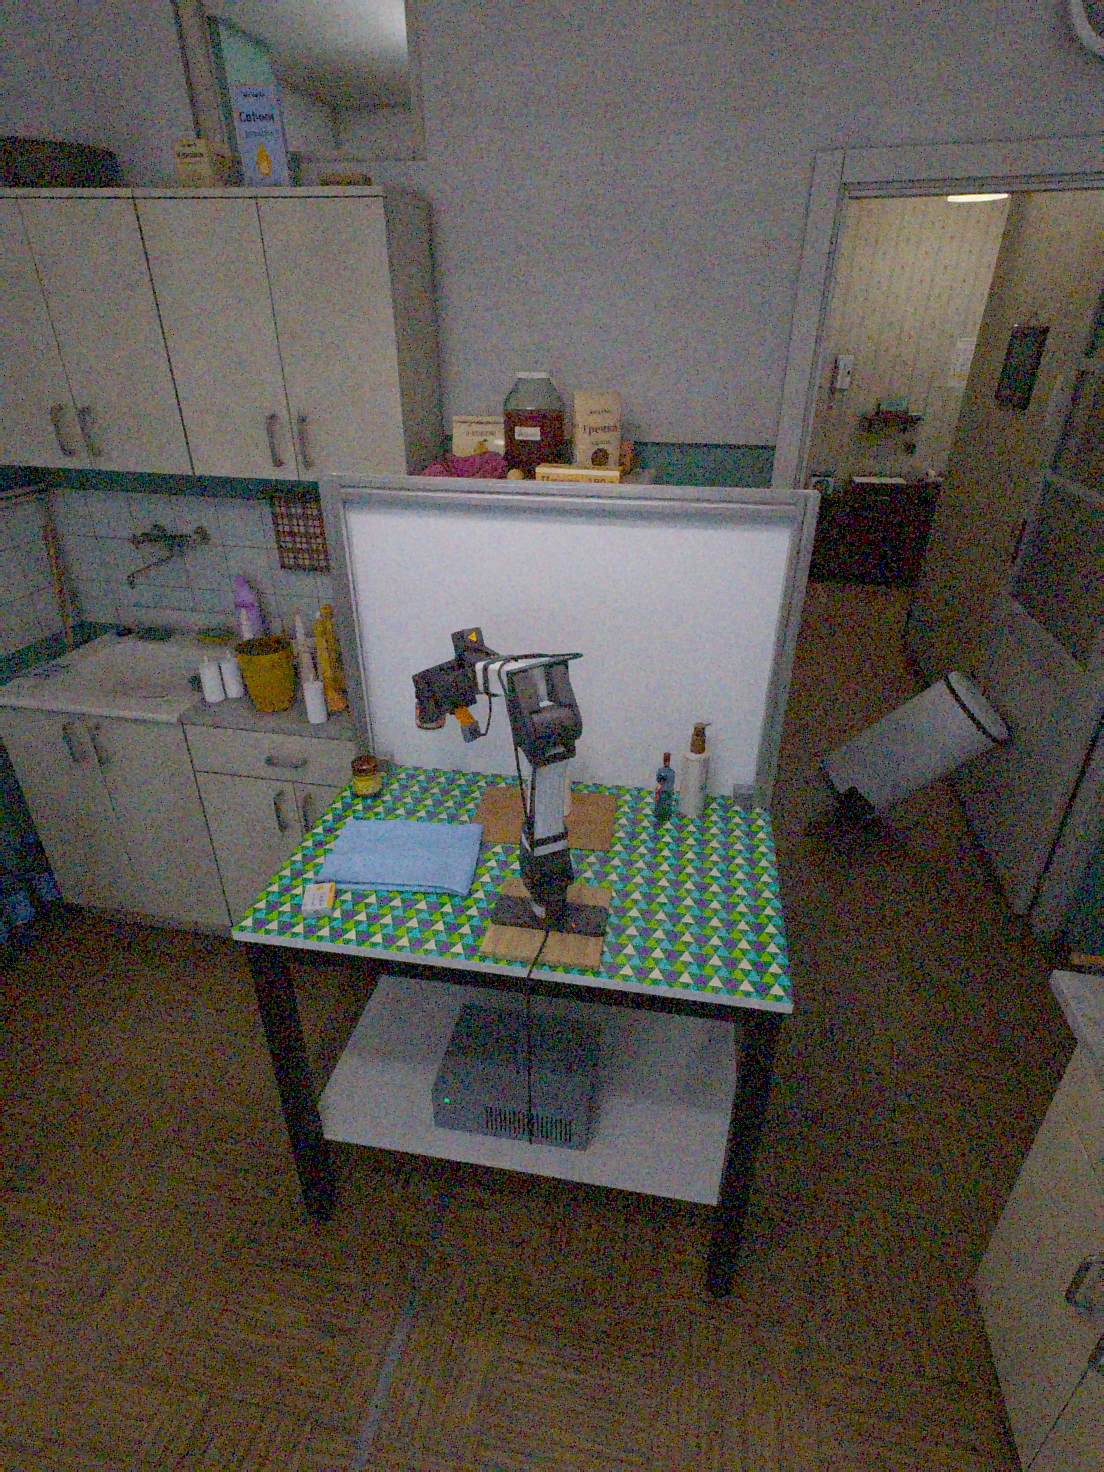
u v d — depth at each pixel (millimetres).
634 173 1853
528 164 1885
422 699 1523
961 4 1624
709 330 1969
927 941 2591
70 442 2126
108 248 1876
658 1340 1589
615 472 1727
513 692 1186
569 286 1985
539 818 1264
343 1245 1744
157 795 2288
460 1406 1495
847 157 1756
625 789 1788
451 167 1919
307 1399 1506
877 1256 1732
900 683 4404
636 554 1545
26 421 2123
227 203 1780
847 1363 1560
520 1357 1563
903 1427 1475
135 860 2434
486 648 1443
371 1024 1979
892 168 1750
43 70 2002
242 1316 1626
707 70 1744
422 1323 1613
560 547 1565
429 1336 1593
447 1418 1480
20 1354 1575
